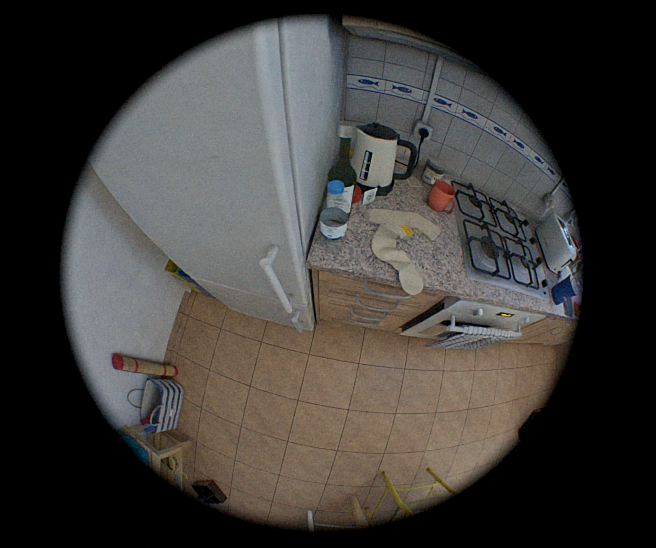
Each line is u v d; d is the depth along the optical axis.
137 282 0.872
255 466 0.876
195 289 1.363
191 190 0.305
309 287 0.788
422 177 0.691
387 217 0.607
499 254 0.554
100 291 0.580
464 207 0.648
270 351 1.282
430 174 0.645
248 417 1.063
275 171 0.253
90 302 0.506
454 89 0.382
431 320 0.740
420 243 0.569
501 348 1.208
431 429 0.987
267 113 0.172
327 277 0.681
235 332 1.332
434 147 0.658
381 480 0.816
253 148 0.218
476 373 1.145
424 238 0.578
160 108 0.141
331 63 0.300
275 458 0.924
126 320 0.782
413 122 0.589
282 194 0.295
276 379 1.198
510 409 0.918
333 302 0.906
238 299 0.979
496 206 0.676
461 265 0.538
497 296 0.489
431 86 0.409
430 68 0.346
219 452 0.900
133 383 0.767
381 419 1.064
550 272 0.528
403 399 1.120
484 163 0.608
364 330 1.349
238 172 0.259
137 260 0.852
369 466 0.890
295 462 0.916
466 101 0.403
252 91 0.143
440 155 0.681
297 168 0.319
